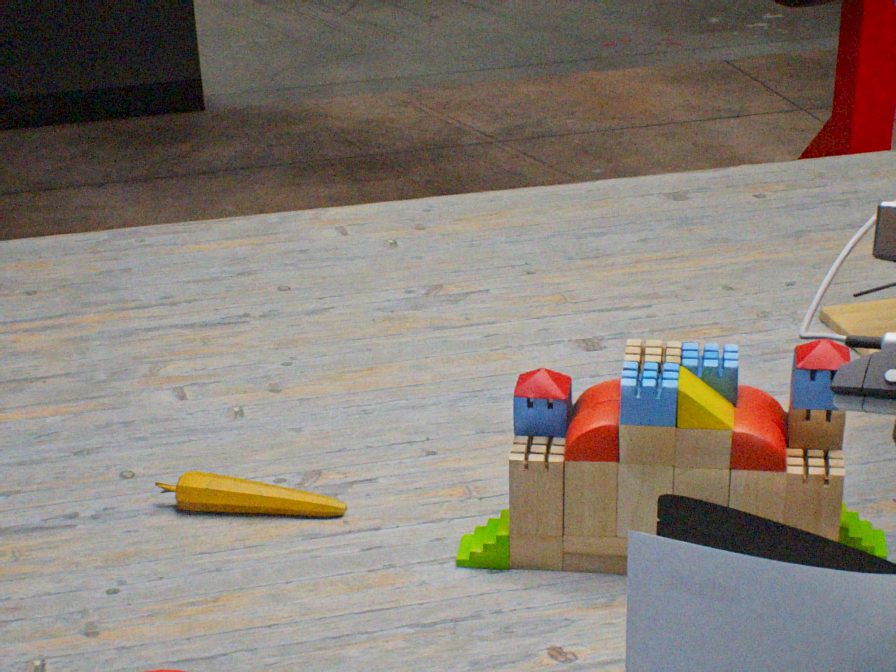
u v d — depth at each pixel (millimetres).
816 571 722
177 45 4598
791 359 1569
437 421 1478
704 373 1210
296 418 1488
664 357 1238
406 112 4660
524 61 5046
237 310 1683
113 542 1319
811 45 5140
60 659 1189
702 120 4559
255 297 1709
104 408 1510
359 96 4788
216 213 4043
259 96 4808
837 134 3108
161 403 1516
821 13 5435
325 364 1577
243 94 4826
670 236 1827
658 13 5468
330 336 1628
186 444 1451
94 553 1306
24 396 1532
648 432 1199
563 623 1215
